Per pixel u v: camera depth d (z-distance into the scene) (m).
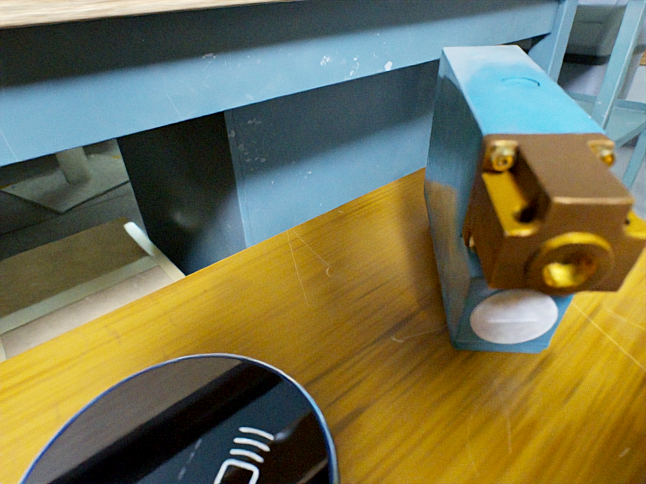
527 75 0.164
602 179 0.103
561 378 0.153
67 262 0.877
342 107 0.640
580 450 0.130
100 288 0.795
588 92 1.317
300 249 0.234
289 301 0.197
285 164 0.612
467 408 0.144
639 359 0.159
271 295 0.201
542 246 0.107
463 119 0.154
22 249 1.632
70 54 0.256
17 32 0.235
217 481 0.120
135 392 0.148
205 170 0.636
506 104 0.143
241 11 0.315
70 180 2.132
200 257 0.849
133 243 0.930
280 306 0.194
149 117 0.303
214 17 0.304
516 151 0.122
